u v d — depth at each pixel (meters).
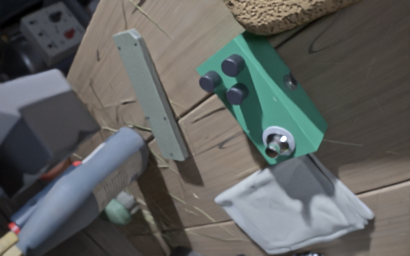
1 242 0.243
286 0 0.146
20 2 1.069
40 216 0.286
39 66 0.928
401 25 0.152
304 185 0.250
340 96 0.203
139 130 0.372
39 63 0.926
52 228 0.287
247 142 0.281
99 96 0.380
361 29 0.168
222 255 0.453
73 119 0.052
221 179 0.337
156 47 0.275
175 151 0.329
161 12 0.247
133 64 0.291
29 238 0.275
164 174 0.401
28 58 0.897
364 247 0.271
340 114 0.211
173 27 0.250
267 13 0.156
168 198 0.436
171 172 0.388
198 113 0.295
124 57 0.293
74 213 0.301
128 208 0.491
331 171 0.244
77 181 0.309
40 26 0.893
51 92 0.050
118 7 0.271
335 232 0.257
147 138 0.372
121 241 1.258
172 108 0.312
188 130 0.319
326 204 0.244
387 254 0.259
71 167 0.432
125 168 0.350
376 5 0.155
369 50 0.173
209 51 0.244
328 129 0.224
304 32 0.192
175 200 0.428
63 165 0.547
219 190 0.352
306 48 0.197
